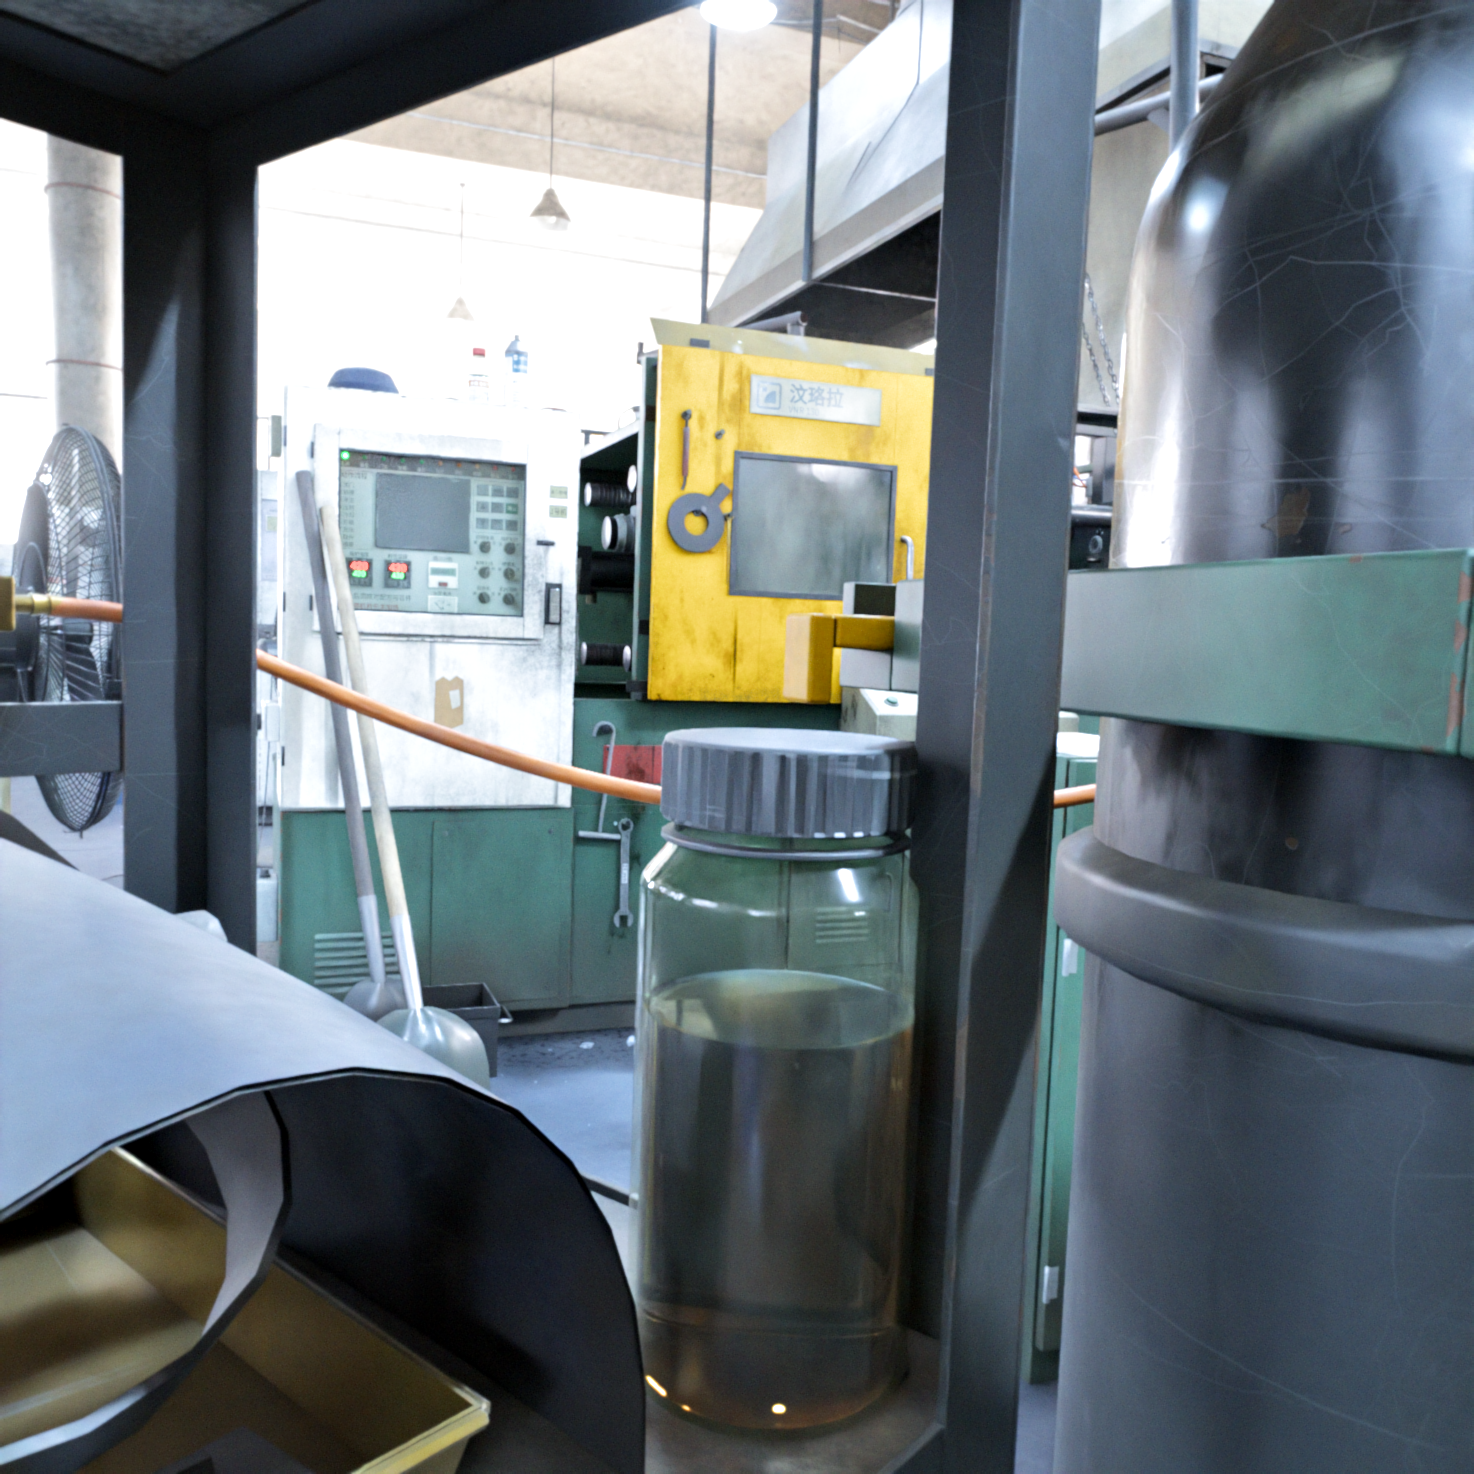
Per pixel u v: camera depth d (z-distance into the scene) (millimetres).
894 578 3383
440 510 3038
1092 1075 411
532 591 3078
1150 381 381
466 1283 319
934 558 332
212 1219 334
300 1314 304
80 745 531
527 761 615
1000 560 284
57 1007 204
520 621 3075
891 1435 298
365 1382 285
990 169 318
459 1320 322
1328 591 269
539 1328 299
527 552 3065
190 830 568
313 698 2936
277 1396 300
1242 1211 346
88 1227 370
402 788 3027
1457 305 303
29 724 515
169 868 562
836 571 3440
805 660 448
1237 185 345
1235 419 345
